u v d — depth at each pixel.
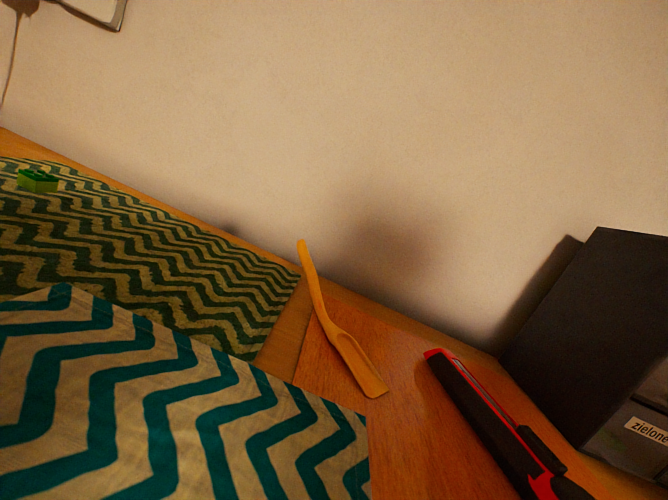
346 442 0.143
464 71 0.329
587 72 0.324
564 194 0.360
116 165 0.374
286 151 0.361
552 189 0.359
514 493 0.165
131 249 0.217
